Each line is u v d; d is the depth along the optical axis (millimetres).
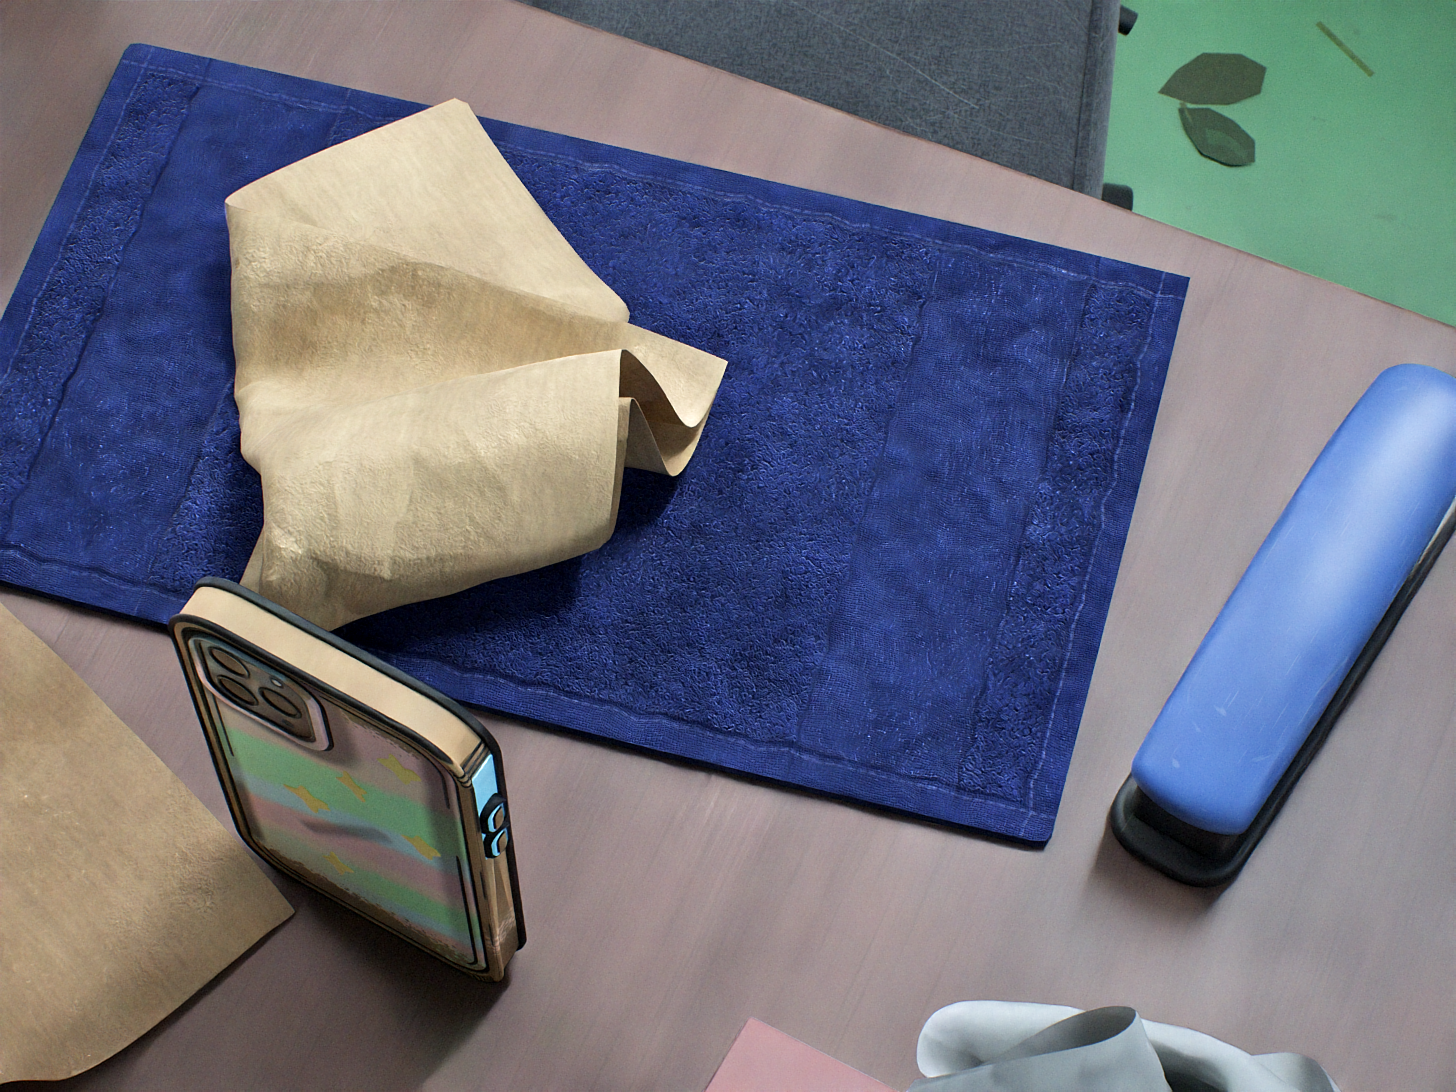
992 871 838
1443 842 841
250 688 722
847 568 874
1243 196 1827
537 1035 817
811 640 864
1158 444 896
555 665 860
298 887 836
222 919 827
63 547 877
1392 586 816
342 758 730
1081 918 832
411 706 694
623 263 918
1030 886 836
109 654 866
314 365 896
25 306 912
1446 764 851
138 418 895
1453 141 1846
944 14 1311
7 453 890
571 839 842
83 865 836
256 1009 820
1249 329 913
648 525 880
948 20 1310
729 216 926
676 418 868
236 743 765
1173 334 908
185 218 926
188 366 903
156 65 951
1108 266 918
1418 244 1813
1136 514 886
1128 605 873
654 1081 812
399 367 894
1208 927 830
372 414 839
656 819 844
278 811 793
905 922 831
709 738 851
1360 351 910
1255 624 812
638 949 828
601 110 947
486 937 786
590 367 832
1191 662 816
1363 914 832
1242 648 811
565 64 955
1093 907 833
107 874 835
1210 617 871
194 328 908
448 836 736
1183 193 1828
